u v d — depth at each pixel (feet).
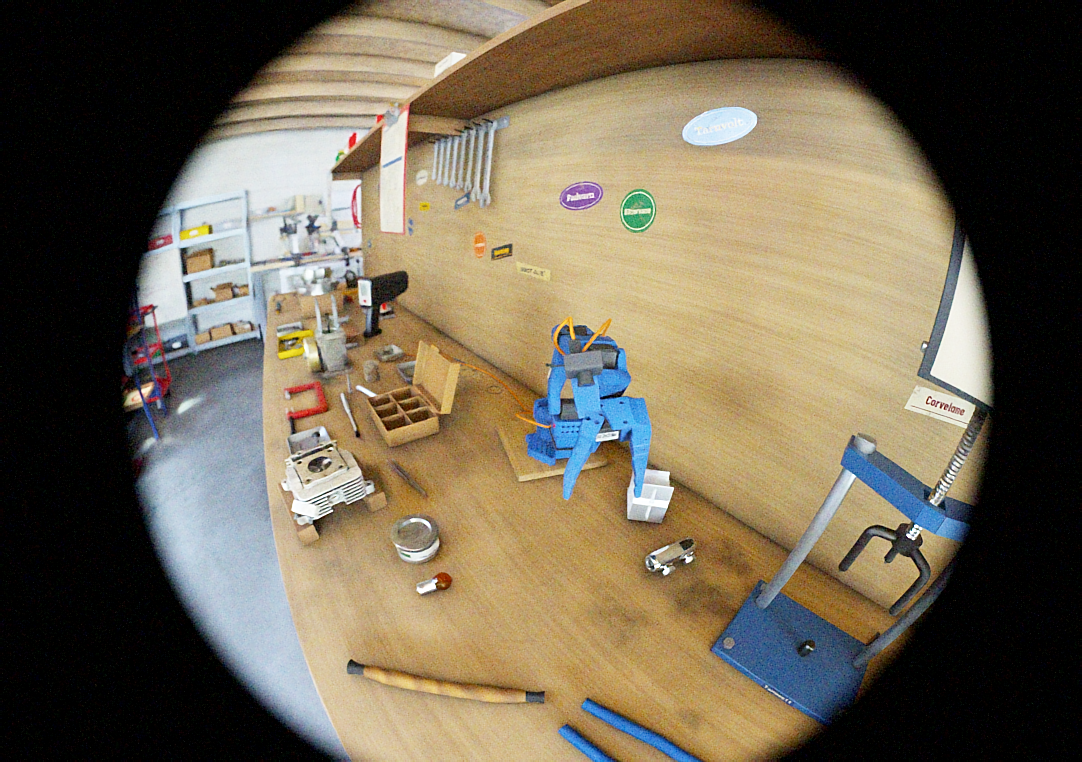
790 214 1.230
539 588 1.367
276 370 2.891
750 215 1.366
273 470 1.740
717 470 1.823
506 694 0.905
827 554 1.384
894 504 0.712
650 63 1.387
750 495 1.691
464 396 2.788
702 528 1.719
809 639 1.002
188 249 8.739
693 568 1.487
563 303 2.440
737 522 1.756
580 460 1.140
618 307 2.088
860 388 1.180
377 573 1.315
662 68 1.394
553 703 0.930
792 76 0.973
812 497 1.425
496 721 0.851
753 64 1.070
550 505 1.821
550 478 2.015
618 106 1.670
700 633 1.182
